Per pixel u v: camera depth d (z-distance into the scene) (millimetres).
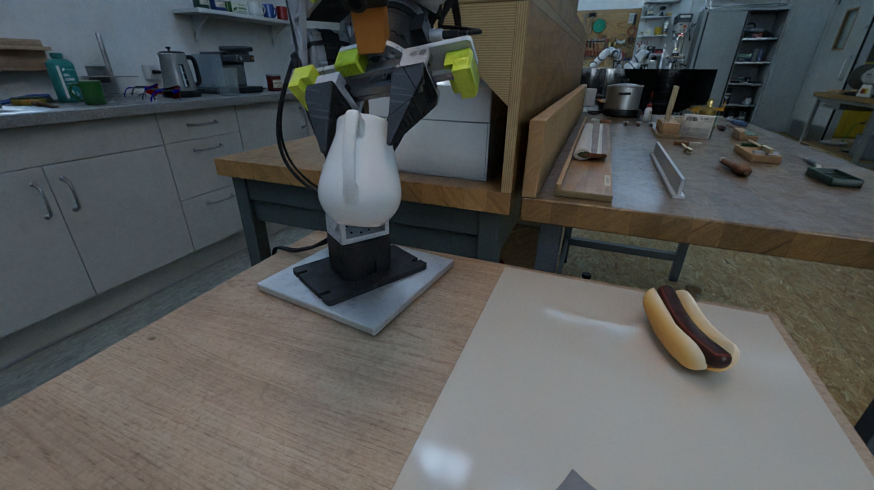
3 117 1291
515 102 602
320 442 358
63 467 335
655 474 331
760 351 475
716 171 854
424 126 737
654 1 6859
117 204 1688
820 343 1640
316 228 911
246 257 2345
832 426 376
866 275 2182
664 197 680
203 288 2017
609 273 2187
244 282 622
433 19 383
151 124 1762
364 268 586
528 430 370
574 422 379
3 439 360
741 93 7103
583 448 353
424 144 751
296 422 378
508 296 586
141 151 1742
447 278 637
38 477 327
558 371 442
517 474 330
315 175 807
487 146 706
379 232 591
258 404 398
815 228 552
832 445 357
